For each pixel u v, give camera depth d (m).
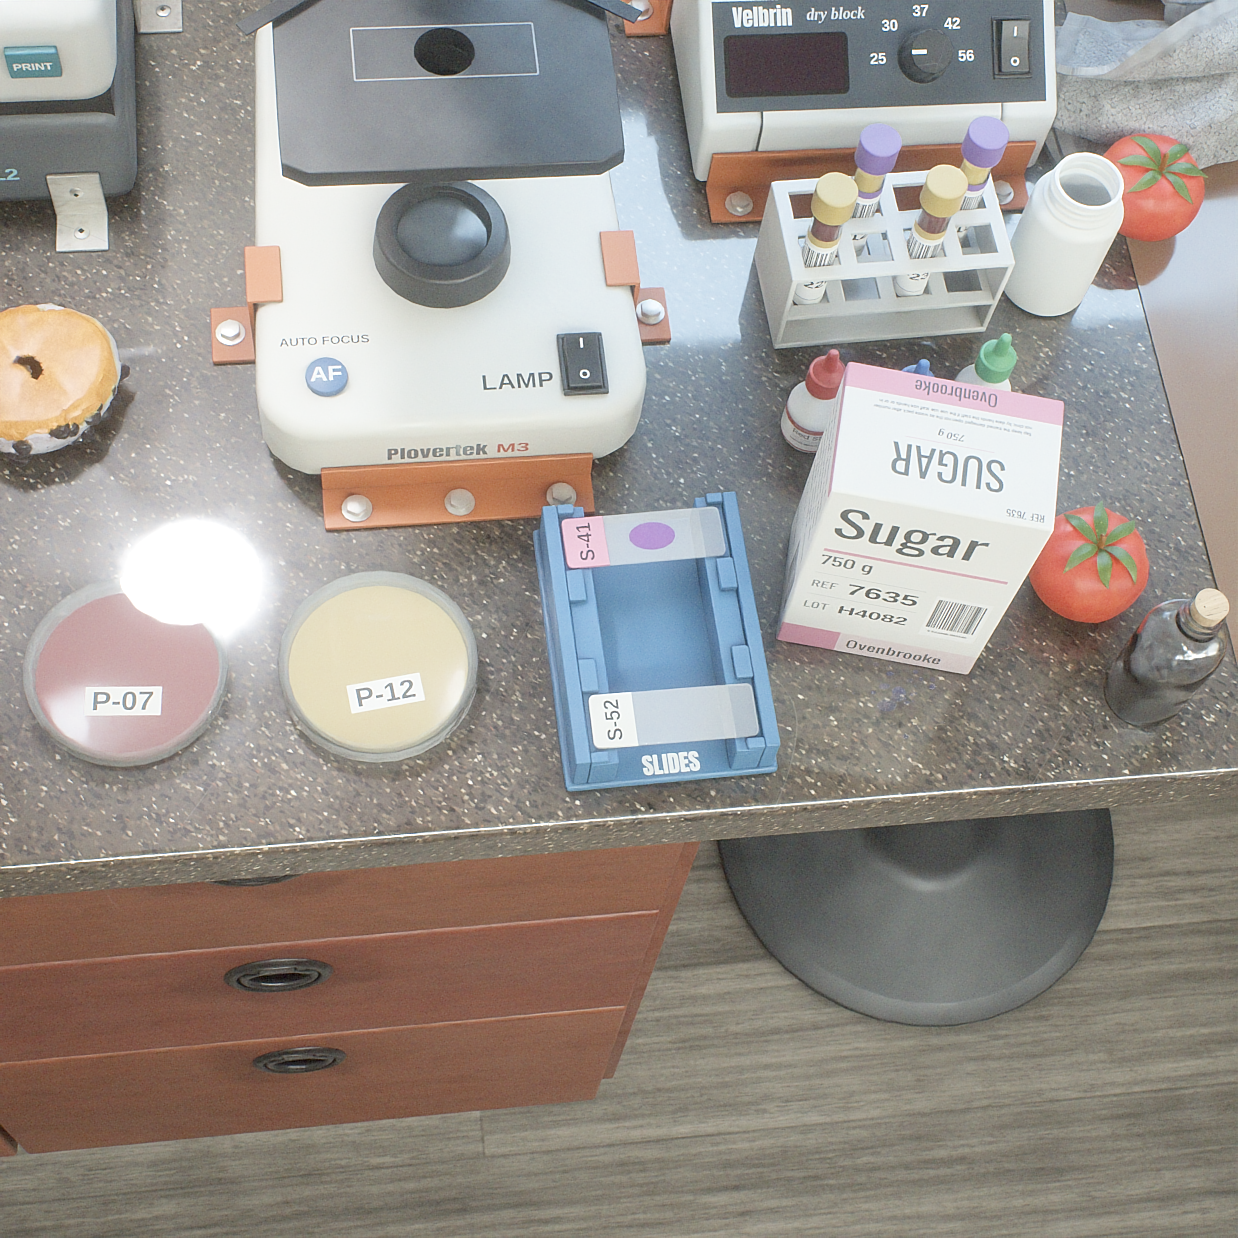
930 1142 1.792
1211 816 1.946
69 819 0.916
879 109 1.058
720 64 1.045
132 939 1.127
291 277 0.986
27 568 0.967
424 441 0.968
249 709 0.946
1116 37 1.121
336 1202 1.728
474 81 0.864
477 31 0.876
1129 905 1.901
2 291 1.030
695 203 1.089
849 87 1.055
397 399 0.962
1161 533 1.027
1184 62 1.083
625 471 1.016
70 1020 1.264
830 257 1.001
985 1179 1.782
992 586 0.900
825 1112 1.795
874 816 0.970
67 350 0.980
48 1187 1.714
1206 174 1.125
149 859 0.914
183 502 0.988
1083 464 1.040
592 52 0.876
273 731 0.942
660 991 1.829
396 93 0.858
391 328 0.979
